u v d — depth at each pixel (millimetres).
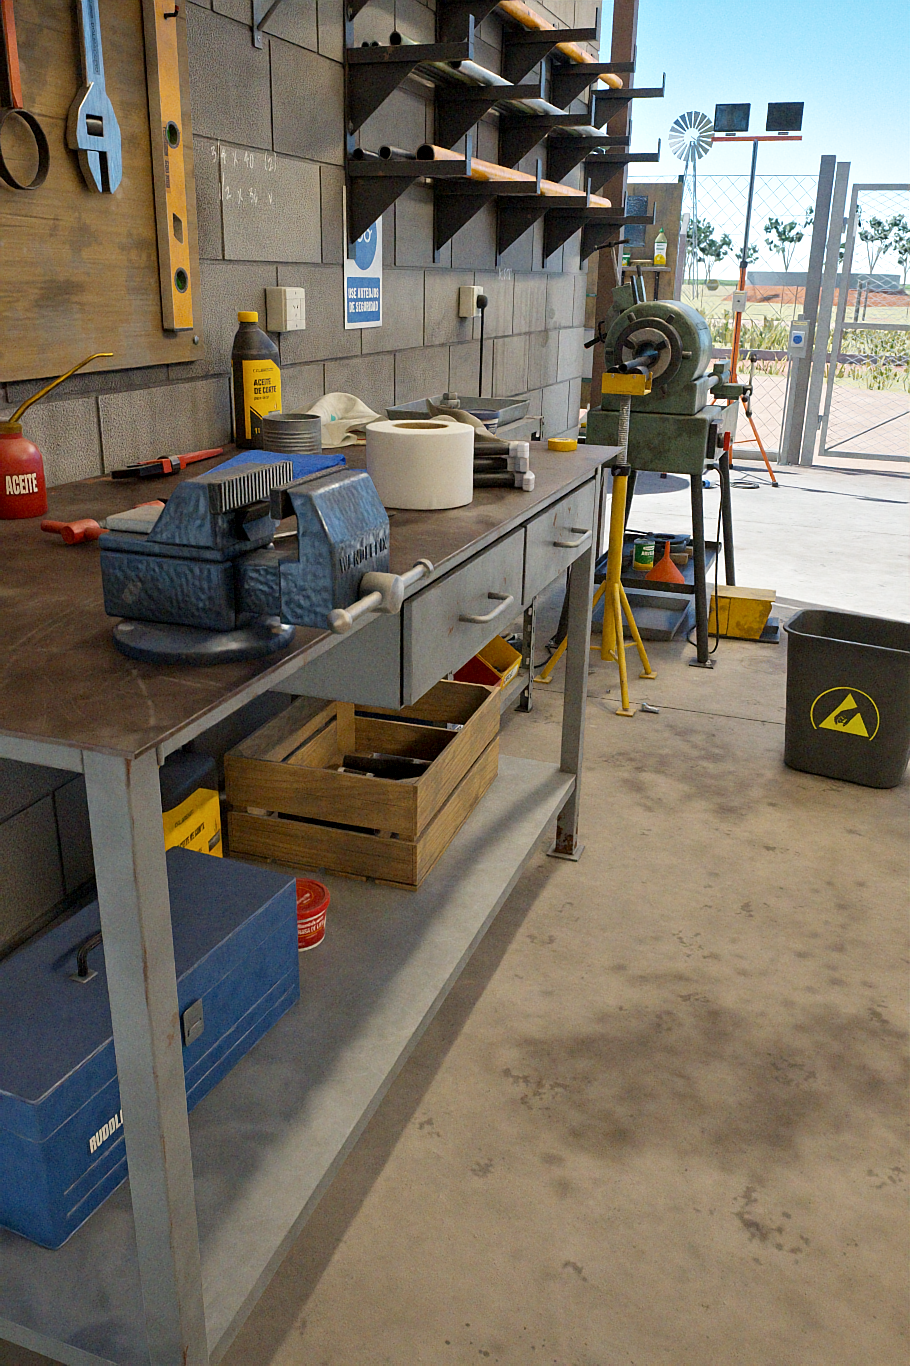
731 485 6812
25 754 839
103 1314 1110
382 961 1695
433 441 1512
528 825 2125
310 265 2332
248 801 1937
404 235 2749
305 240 2287
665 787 2760
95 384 1730
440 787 1942
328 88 2292
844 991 1977
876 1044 1840
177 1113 943
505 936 2123
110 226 1682
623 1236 1460
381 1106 1682
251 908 1459
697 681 3493
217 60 1913
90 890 1900
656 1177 1558
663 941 2117
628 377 3035
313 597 877
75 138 1553
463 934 1769
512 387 3751
